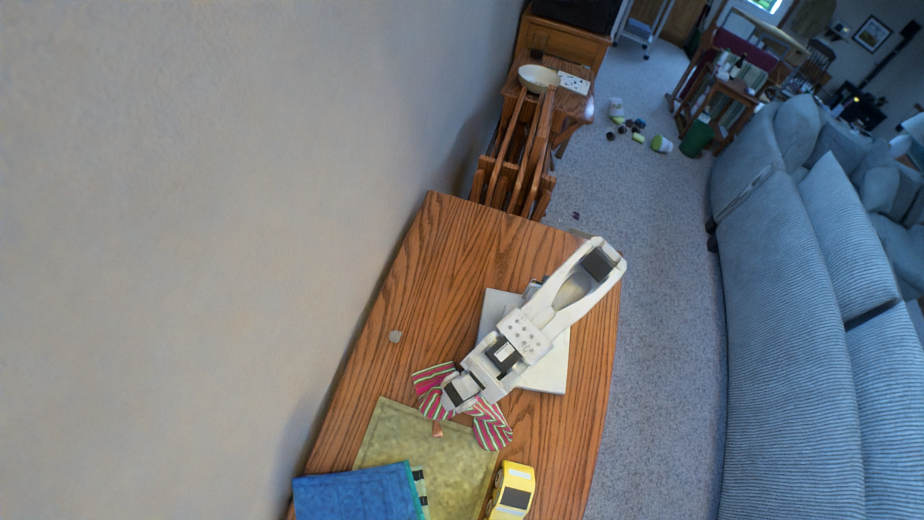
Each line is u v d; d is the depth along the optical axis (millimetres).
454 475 413
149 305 140
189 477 189
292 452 391
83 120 79
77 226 89
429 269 571
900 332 486
